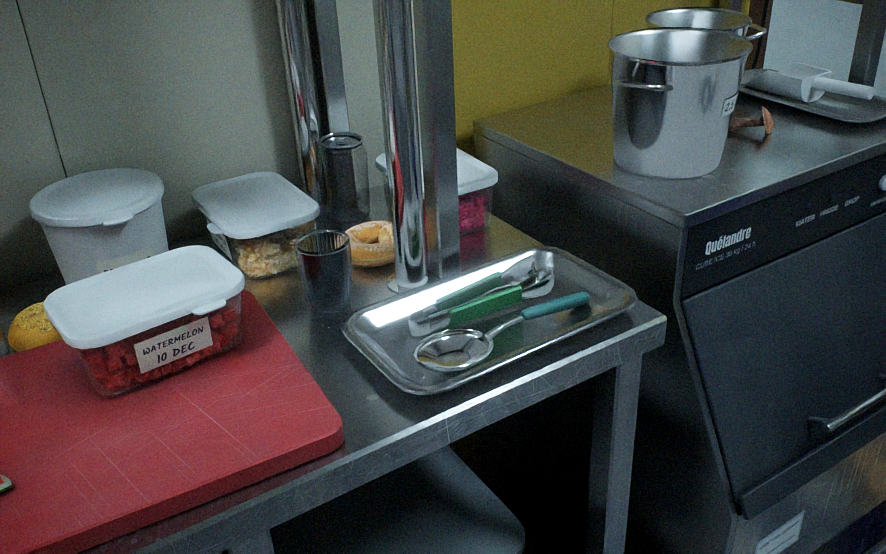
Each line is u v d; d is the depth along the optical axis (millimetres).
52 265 1006
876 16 1214
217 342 794
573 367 812
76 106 946
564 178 1088
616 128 1029
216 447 679
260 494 660
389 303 874
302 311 903
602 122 1200
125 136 990
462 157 1094
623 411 922
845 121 1151
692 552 1102
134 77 968
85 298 756
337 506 1126
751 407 1033
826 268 1109
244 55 1030
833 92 1195
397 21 782
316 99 1065
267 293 941
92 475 656
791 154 1061
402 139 842
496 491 1680
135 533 629
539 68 1299
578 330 814
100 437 696
